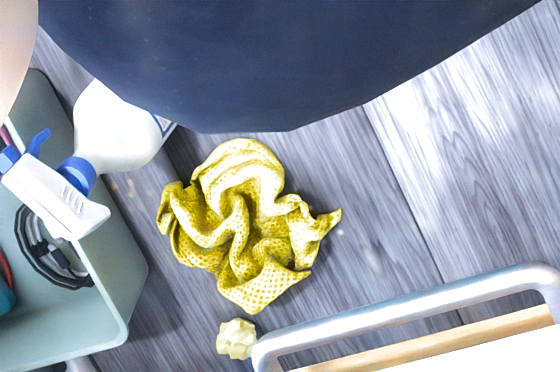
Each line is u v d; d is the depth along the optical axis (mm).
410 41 639
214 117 688
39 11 683
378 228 1270
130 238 1333
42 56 1274
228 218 1260
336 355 1350
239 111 681
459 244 1256
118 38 673
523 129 1185
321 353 1354
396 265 1284
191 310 1370
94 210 1095
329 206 1272
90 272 1245
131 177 1313
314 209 1277
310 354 1358
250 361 1381
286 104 673
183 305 1369
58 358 1305
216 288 1349
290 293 1329
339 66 654
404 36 638
